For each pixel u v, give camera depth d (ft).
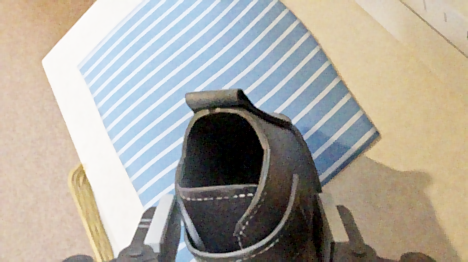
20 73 5.619
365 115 0.703
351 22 0.766
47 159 4.876
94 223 3.673
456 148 0.629
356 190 0.685
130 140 0.943
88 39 1.122
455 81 0.590
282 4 0.842
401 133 0.674
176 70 0.935
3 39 6.080
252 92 0.825
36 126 5.140
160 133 0.909
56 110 5.028
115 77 1.022
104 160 0.975
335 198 0.698
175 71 0.935
